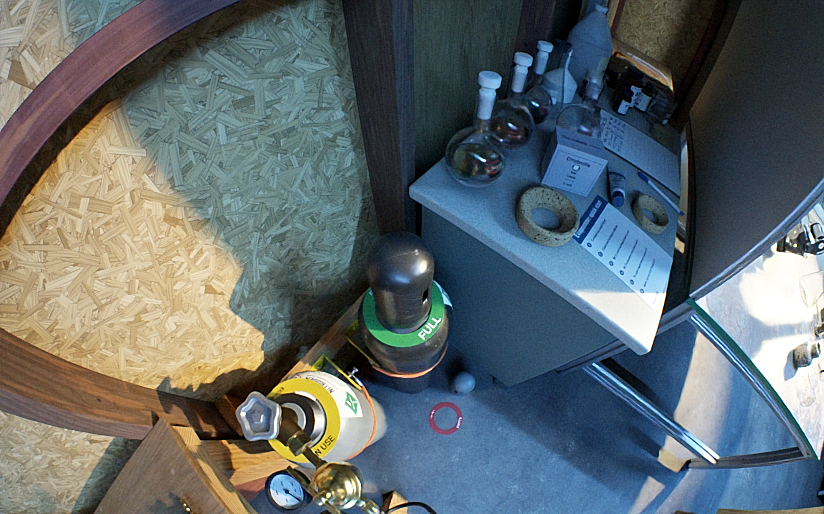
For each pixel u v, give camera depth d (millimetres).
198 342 411
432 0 364
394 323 435
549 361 654
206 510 232
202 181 286
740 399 923
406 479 962
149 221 248
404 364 495
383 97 367
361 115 429
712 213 454
